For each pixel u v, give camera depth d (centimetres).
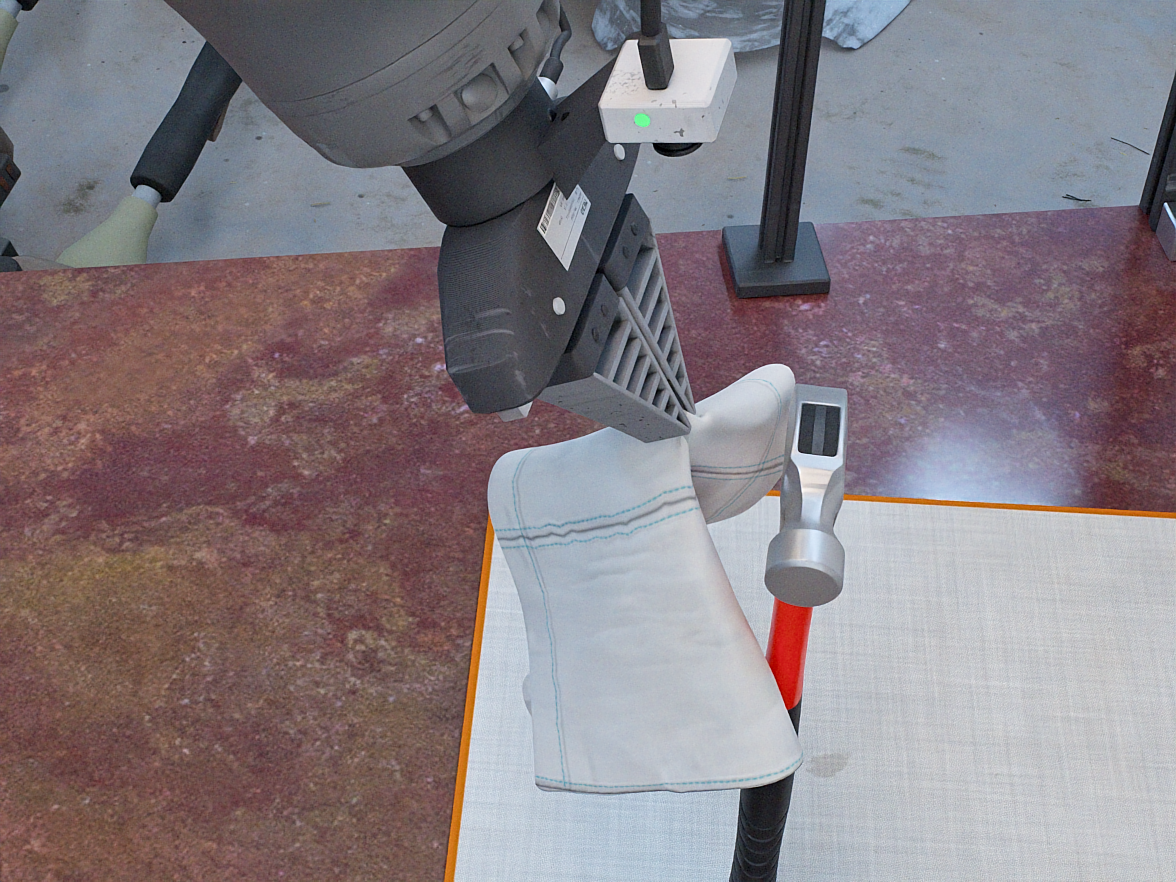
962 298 129.3
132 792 101.2
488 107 62.7
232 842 99.3
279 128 264.7
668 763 80.6
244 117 266.2
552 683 84.4
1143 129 269.2
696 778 80.1
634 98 63.0
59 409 120.2
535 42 62.8
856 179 260.0
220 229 249.9
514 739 103.6
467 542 113.6
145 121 265.1
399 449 118.6
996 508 115.8
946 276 130.8
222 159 259.8
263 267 129.8
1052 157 264.3
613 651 80.3
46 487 115.7
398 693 106.0
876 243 133.0
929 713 105.4
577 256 68.3
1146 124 270.0
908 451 119.5
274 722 104.5
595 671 81.6
